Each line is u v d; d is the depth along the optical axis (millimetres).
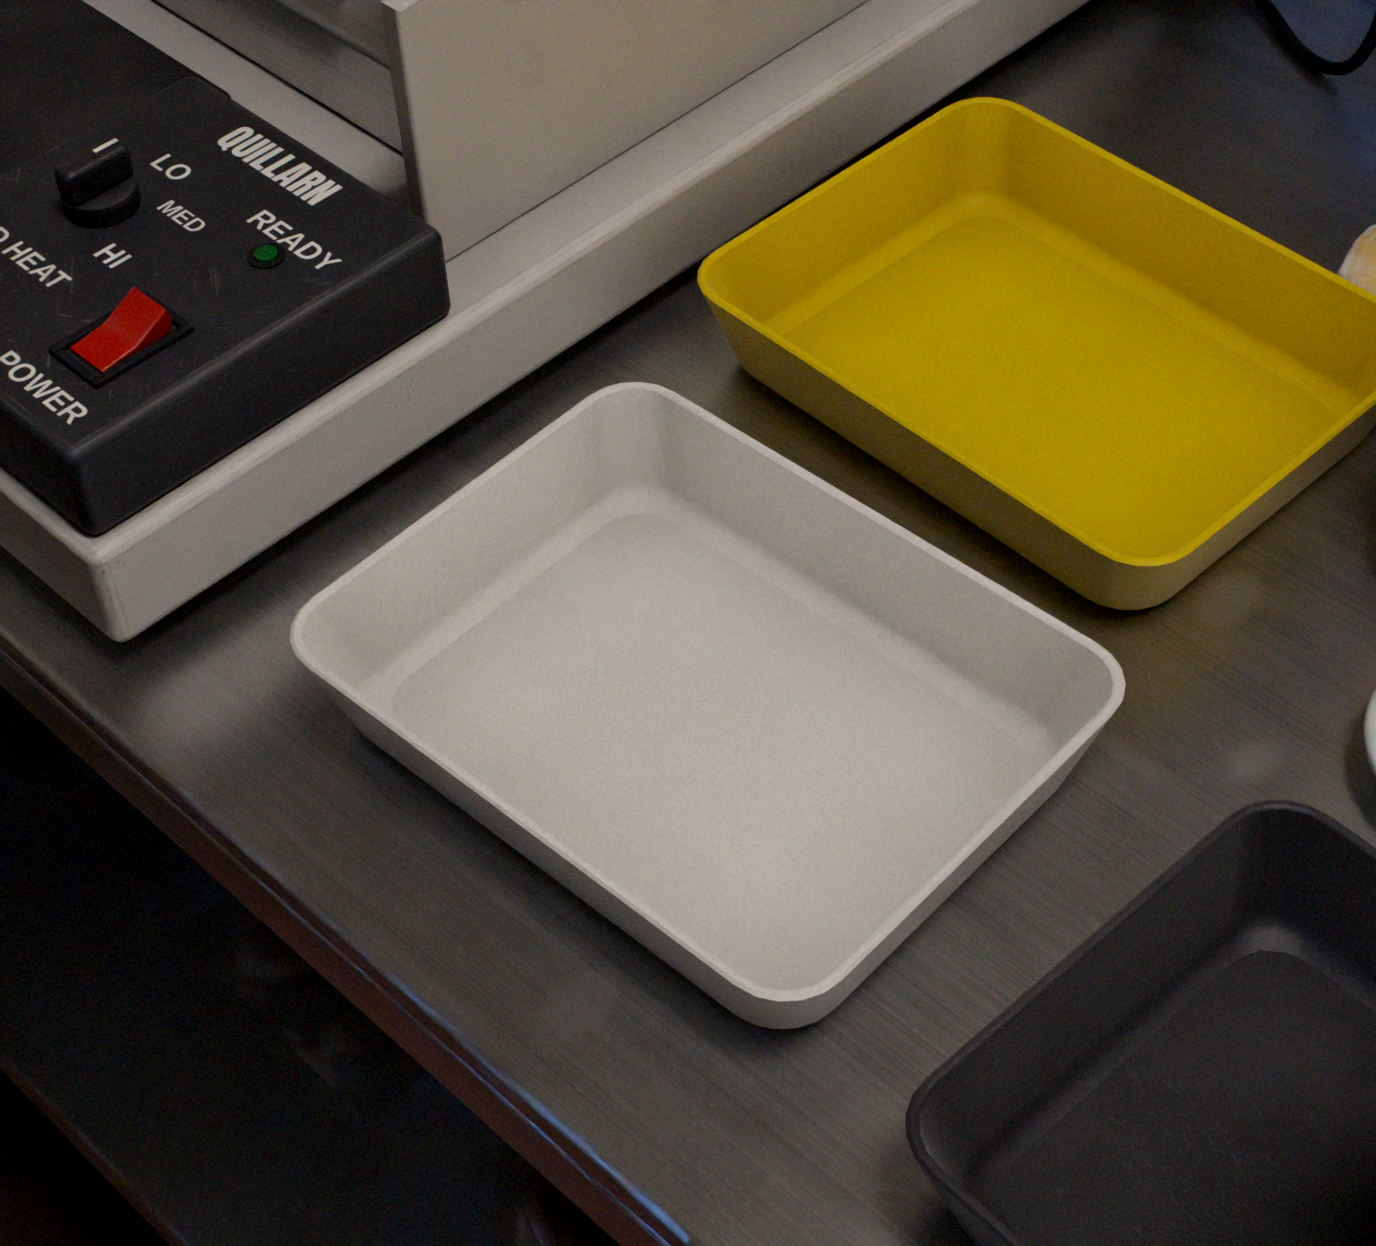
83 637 841
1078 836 769
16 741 1671
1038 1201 675
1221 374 916
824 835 767
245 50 976
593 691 812
